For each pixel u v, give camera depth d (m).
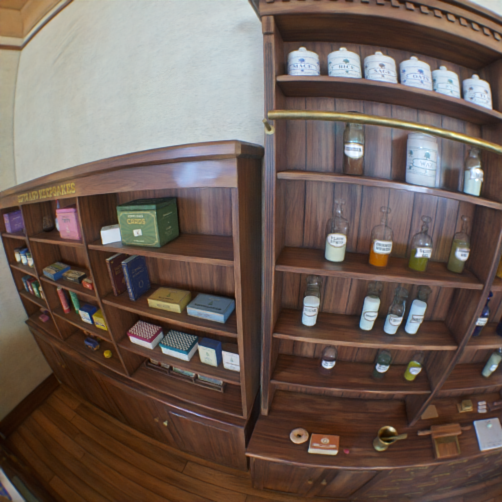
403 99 0.552
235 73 0.763
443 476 0.709
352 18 0.423
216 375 0.998
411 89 0.465
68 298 1.493
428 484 0.768
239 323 0.820
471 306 0.642
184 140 0.919
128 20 0.730
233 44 0.713
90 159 1.085
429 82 0.464
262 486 1.124
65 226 1.006
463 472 0.667
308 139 0.768
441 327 0.800
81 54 0.853
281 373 1.009
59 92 0.982
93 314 1.230
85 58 0.859
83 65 0.879
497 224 0.515
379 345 0.772
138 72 0.842
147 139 0.958
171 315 0.953
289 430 0.981
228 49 0.726
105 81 0.893
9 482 0.361
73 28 0.784
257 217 0.875
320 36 0.570
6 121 1.121
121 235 0.894
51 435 1.316
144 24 0.731
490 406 0.771
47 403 1.635
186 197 0.977
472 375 0.780
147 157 0.660
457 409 0.863
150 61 0.809
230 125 0.850
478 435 0.648
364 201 0.790
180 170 0.672
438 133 0.420
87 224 0.923
